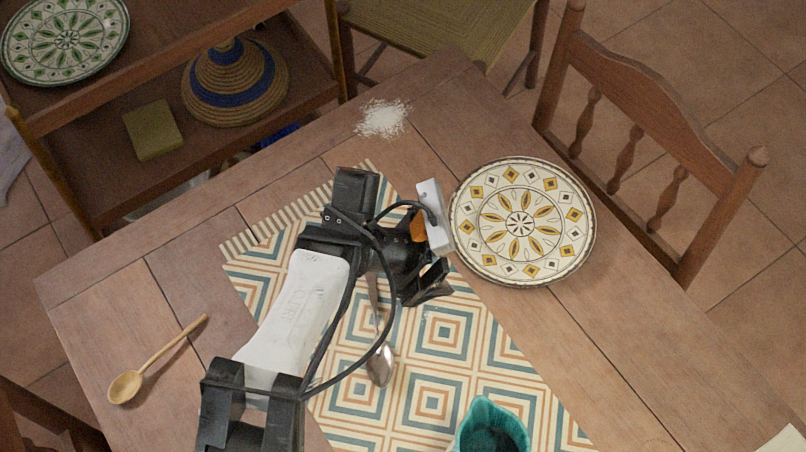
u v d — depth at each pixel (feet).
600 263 4.203
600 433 3.777
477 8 6.437
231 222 4.423
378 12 6.451
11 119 4.362
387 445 3.785
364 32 6.457
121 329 4.139
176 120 5.786
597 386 3.887
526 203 4.368
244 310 4.162
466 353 3.988
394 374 3.951
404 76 4.869
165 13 4.932
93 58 4.702
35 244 7.272
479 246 4.223
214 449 2.465
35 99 4.648
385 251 3.284
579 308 4.086
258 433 2.502
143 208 6.572
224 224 4.418
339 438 3.810
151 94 5.913
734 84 7.805
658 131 4.253
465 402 3.868
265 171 4.576
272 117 5.638
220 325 4.127
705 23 8.197
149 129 5.692
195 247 4.356
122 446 3.843
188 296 4.215
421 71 4.882
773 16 8.211
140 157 5.578
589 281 4.156
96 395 3.973
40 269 7.145
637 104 4.289
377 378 3.902
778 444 3.709
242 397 2.516
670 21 8.228
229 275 4.256
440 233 3.146
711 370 3.900
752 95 7.740
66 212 7.423
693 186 7.266
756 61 7.933
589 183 4.958
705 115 7.641
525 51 8.117
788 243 6.948
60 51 4.784
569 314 4.075
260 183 4.538
